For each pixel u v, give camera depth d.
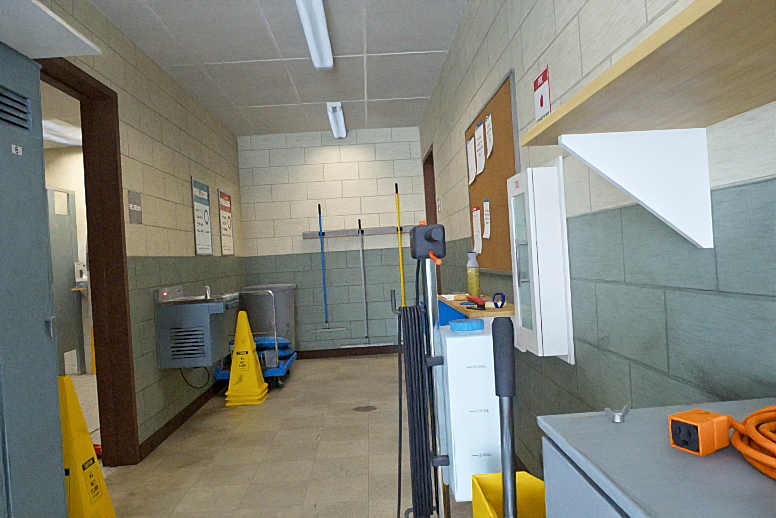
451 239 4.638
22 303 1.699
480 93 3.185
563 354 1.966
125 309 3.321
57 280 6.049
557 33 1.907
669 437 0.651
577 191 1.821
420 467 1.474
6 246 1.639
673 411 0.749
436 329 1.484
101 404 3.316
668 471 0.555
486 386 1.397
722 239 1.084
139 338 3.484
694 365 1.207
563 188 1.936
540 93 2.121
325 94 5.130
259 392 4.634
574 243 1.877
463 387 1.396
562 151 1.935
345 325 6.625
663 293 1.320
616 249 1.559
